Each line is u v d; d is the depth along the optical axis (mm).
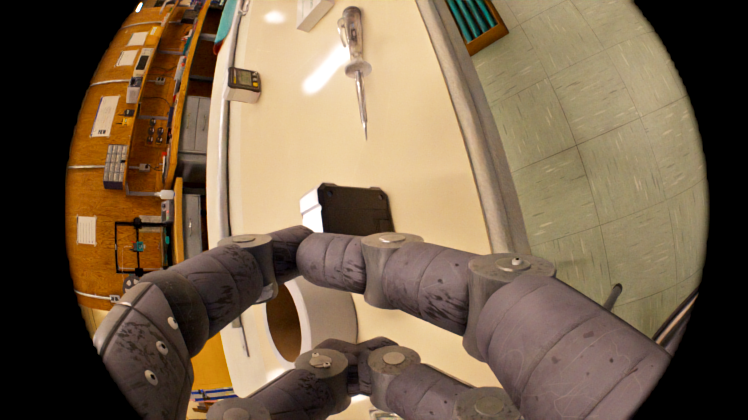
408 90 232
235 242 97
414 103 227
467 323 71
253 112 492
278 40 442
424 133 220
